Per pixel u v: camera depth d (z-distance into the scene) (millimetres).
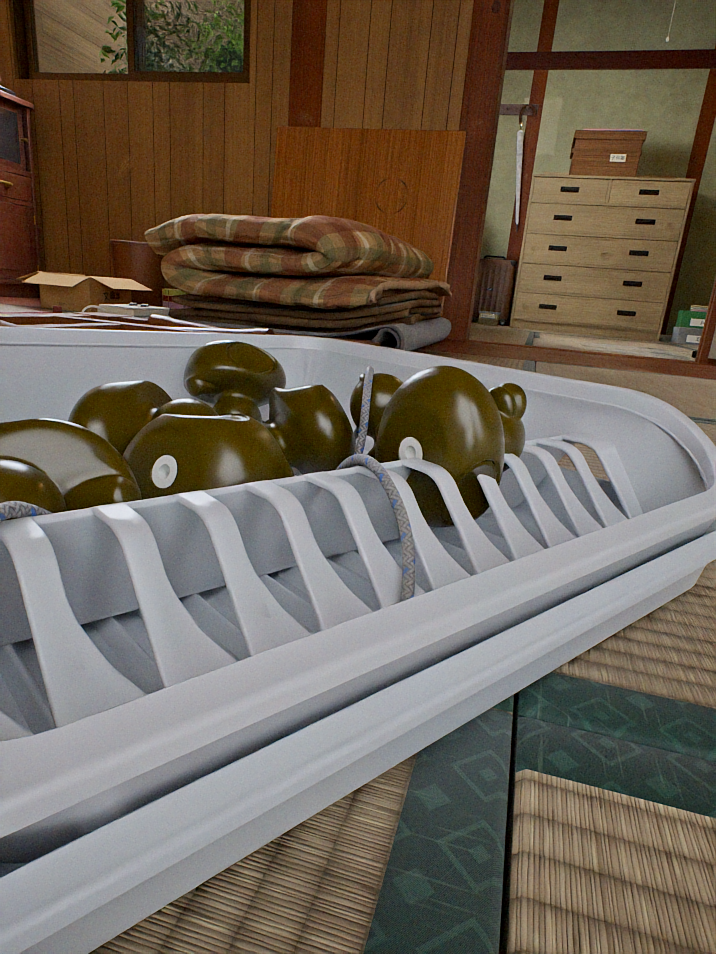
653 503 382
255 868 166
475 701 219
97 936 137
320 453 405
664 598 325
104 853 120
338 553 339
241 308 1741
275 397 427
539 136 4717
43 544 182
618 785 206
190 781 145
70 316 1411
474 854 176
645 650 292
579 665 275
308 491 276
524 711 243
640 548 249
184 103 2568
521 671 235
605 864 177
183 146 2616
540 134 4712
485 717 234
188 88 2548
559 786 204
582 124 4625
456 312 2494
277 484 259
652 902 167
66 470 246
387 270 1964
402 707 171
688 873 177
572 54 4512
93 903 116
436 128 2347
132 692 178
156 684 225
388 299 1662
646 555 288
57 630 173
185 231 1647
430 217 2376
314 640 148
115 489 245
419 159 2352
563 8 4474
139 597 190
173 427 302
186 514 239
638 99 4497
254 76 2469
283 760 147
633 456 391
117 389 367
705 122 4430
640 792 204
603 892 168
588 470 369
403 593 239
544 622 221
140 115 2629
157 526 234
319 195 2468
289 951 146
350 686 167
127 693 177
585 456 677
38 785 105
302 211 2496
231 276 1718
